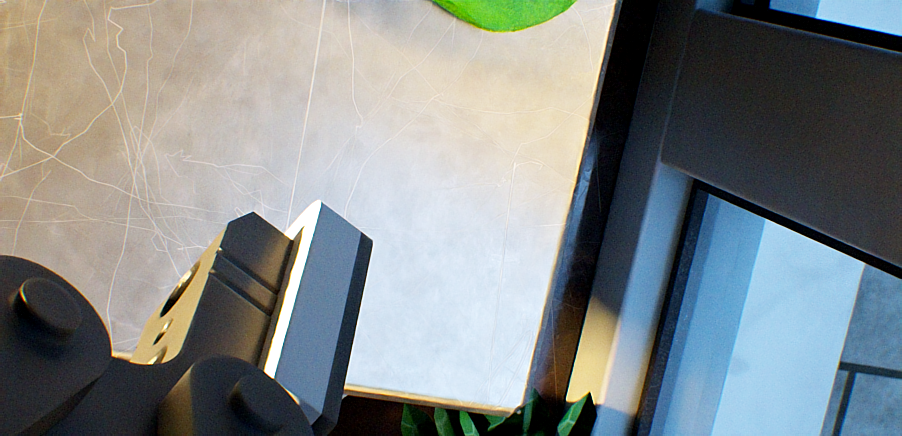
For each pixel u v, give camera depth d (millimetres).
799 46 768
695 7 873
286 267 167
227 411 133
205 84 352
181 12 347
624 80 912
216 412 132
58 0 340
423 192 370
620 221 913
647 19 909
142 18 345
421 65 364
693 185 890
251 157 358
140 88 348
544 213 379
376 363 375
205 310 151
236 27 351
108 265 353
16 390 117
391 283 372
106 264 353
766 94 789
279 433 135
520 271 381
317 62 358
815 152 742
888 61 700
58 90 343
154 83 349
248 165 358
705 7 874
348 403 801
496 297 380
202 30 349
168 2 346
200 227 357
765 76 793
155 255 356
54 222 348
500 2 360
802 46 766
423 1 362
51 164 346
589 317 930
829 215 723
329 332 154
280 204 361
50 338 124
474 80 368
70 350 125
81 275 352
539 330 387
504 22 361
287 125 358
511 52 370
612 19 377
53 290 126
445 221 373
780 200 763
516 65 371
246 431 132
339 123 362
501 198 376
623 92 913
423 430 773
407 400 382
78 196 349
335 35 358
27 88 341
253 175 359
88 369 125
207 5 348
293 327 151
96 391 132
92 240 351
